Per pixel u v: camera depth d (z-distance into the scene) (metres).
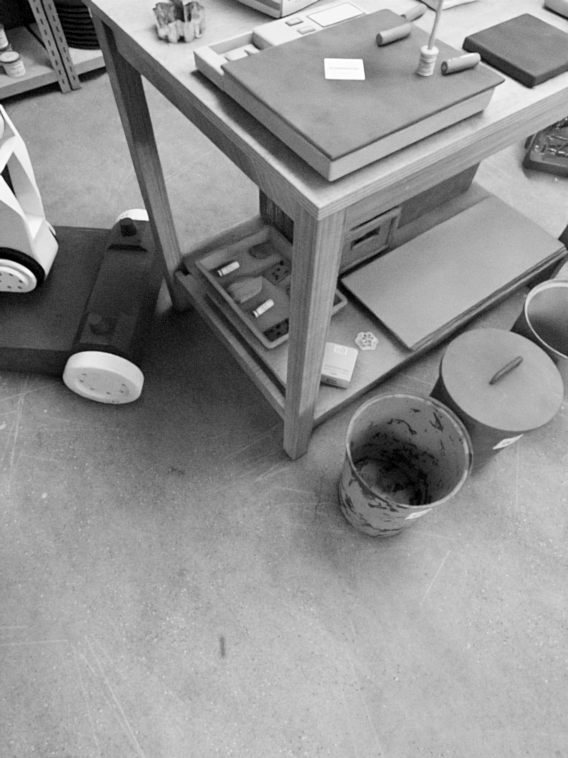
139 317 1.318
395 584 1.143
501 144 0.742
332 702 1.022
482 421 0.981
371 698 1.027
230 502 1.233
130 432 1.325
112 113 2.077
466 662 1.064
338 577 1.148
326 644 1.076
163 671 1.043
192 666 1.049
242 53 0.675
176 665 1.049
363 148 0.540
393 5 0.784
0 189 1.021
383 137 0.538
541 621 1.109
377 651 1.072
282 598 1.122
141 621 1.091
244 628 1.088
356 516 1.122
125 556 1.161
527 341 1.084
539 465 1.302
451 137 0.606
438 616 1.110
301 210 0.607
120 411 1.357
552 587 1.146
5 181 1.099
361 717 1.010
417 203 1.418
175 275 1.378
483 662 1.065
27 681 1.029
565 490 1.268
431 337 1.236
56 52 2.010
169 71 0.671
